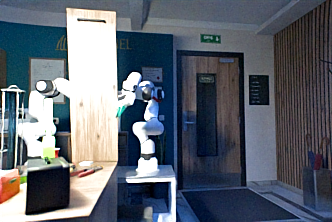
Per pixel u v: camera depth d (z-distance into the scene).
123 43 3.246
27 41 3.046
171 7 2.986
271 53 3.627
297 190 3.097
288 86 3.281
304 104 2.961
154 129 1.678
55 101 3.056
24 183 0.977
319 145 2.724
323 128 2.666
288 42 3.275
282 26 3.313
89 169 1.190
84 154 1.474
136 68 3.265
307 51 2.915
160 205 2.673
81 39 1.400
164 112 3.305
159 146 2.962
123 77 3.229
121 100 1.328
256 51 3.586
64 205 0.700
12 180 0.786
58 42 3.104
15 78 3.003
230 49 3.516
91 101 1.447
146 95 1.453
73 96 1.427
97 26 1.408
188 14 3.177
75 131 1.451
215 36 3.479
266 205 2.648
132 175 1.557
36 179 0.645
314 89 2.798
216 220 2.242
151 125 1.688
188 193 3.106
